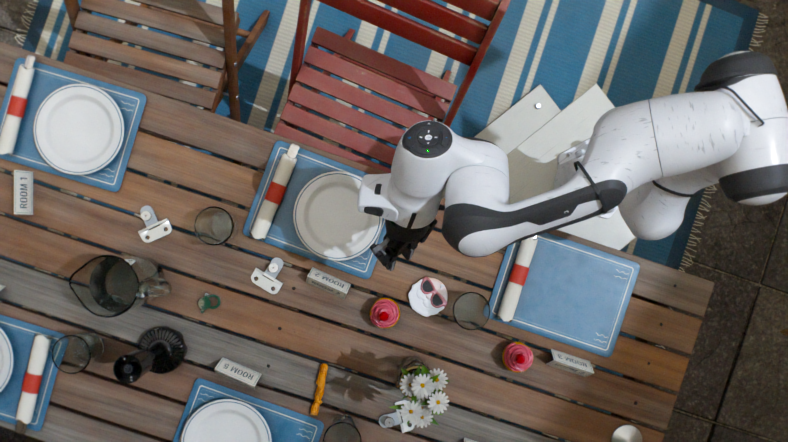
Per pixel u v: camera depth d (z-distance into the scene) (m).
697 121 0.938
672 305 1.583
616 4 2.327
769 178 0.981
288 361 1.546
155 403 1.534
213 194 1.538
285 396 1.546
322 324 1.549
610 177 0.968
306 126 1.836
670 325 1.583
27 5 2.244
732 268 2.350
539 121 2.302
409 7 1.552
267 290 1.542
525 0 2.313
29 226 1.521
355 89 1.841
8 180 1.519
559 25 2.319
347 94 1.840
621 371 1.578
